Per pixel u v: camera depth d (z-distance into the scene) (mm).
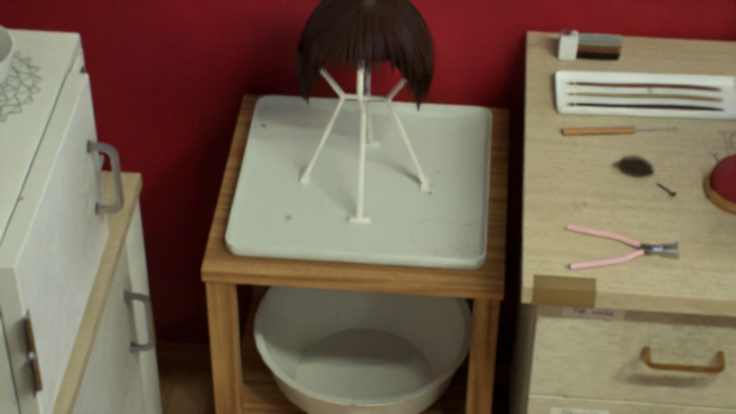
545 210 2032
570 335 2008
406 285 2133
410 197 2260
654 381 2048
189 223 2663
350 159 2324
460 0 2337
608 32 2352
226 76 2461
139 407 2261
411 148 2236
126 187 2122
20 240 1646
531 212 2029
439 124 2388
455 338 2520
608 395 2072
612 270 1948
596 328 1997
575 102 2199
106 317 2013
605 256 1967
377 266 2156
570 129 2144
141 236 2198
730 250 1978
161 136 2548
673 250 1977
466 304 2504
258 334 2453
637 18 2332
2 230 1656
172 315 2806
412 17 2088
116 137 2557
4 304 1651
